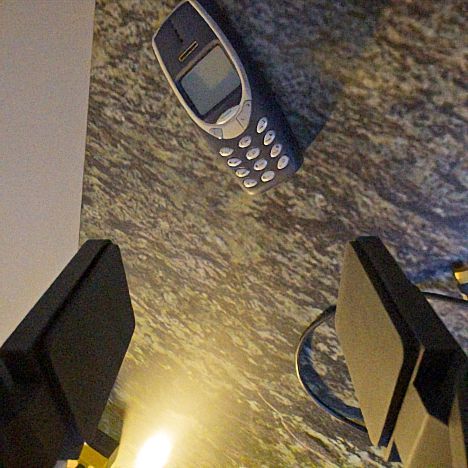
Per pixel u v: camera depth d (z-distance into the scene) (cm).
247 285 37.2
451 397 5.2
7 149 29.7
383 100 25.2
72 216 41.4
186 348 45.5
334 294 33.5
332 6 24.1
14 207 33.2
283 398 42.4
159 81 31.4
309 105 27.3
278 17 25.6
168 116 32.5
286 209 31.8
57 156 35.0
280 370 40.6
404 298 6.5
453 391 5.2
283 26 25.7
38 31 27.3
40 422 5.9
